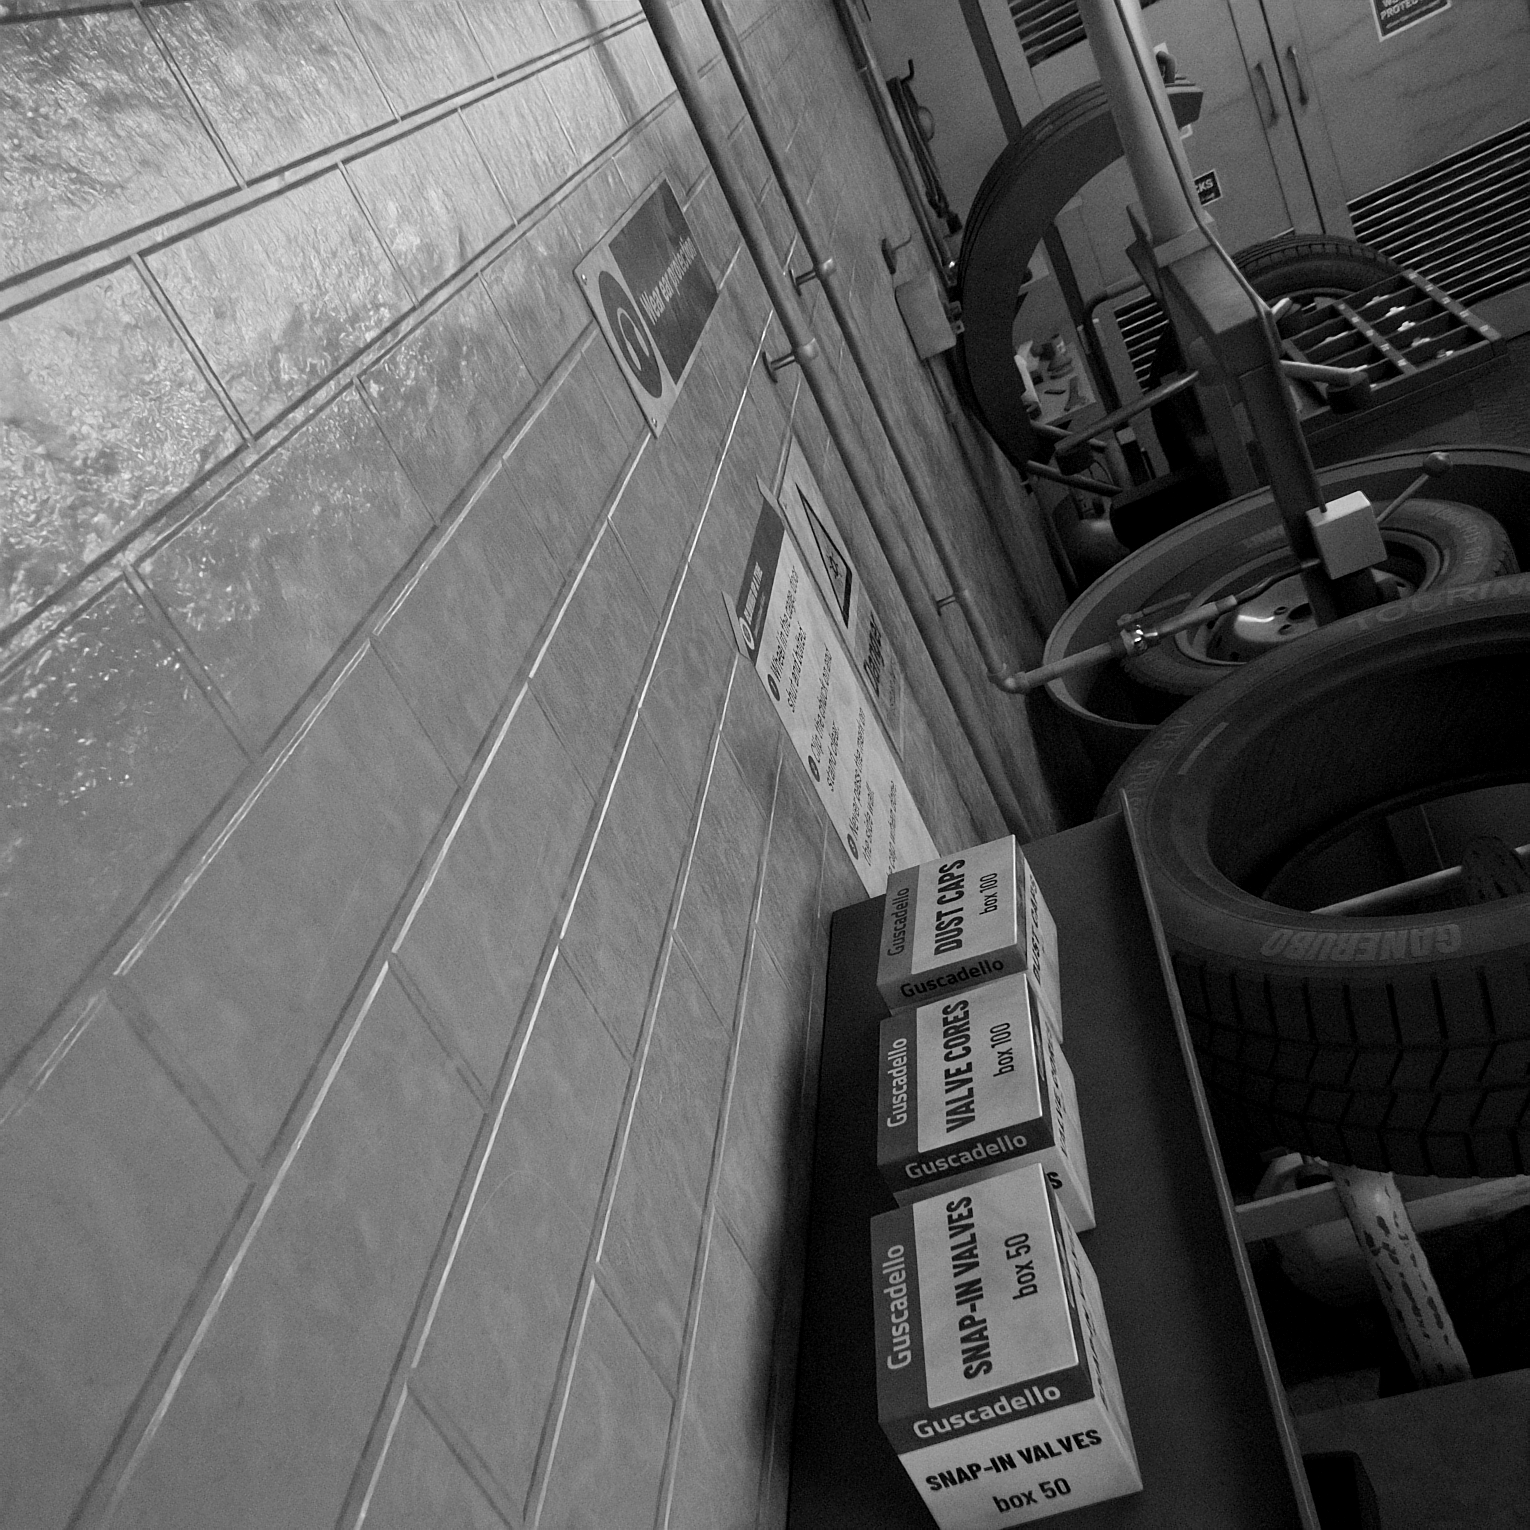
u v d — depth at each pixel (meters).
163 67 0.628
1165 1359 0.668
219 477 0.555
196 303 0.584
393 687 0.618
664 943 0.787
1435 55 4.969
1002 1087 0.745
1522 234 5.446
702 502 1.164
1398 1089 1.227
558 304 1.002
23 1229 0.366
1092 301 4.371
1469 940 1.173
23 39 0.544
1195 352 2.449
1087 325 4.399
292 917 0.502
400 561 0.663
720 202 1.669
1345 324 3.413
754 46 2.392
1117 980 0.892
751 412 1.442
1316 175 5.137
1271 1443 0.616
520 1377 0.532
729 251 1.620
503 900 0.641
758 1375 0.712
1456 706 1.686
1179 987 1.334
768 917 0.960
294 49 0.754
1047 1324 0.616
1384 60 4.984
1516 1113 1.195
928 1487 0.627
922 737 1.682
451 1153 0.540
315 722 0.556
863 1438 0.703
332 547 0.613
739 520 1.252
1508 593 1.554
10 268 0.490
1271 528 2.873
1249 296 1.982
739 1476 0.660
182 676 0.494
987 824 1.887
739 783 1.002
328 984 0.507
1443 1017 1.177
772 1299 0.757
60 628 0.450
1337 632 1.634
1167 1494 0.617
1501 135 5.052
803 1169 0.861
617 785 0.803
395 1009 0.538
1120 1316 0.696
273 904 0.495
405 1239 0.498
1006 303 3.587
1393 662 1.580
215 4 0.692
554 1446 0.538
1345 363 3.218
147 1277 0.395
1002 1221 0.672
